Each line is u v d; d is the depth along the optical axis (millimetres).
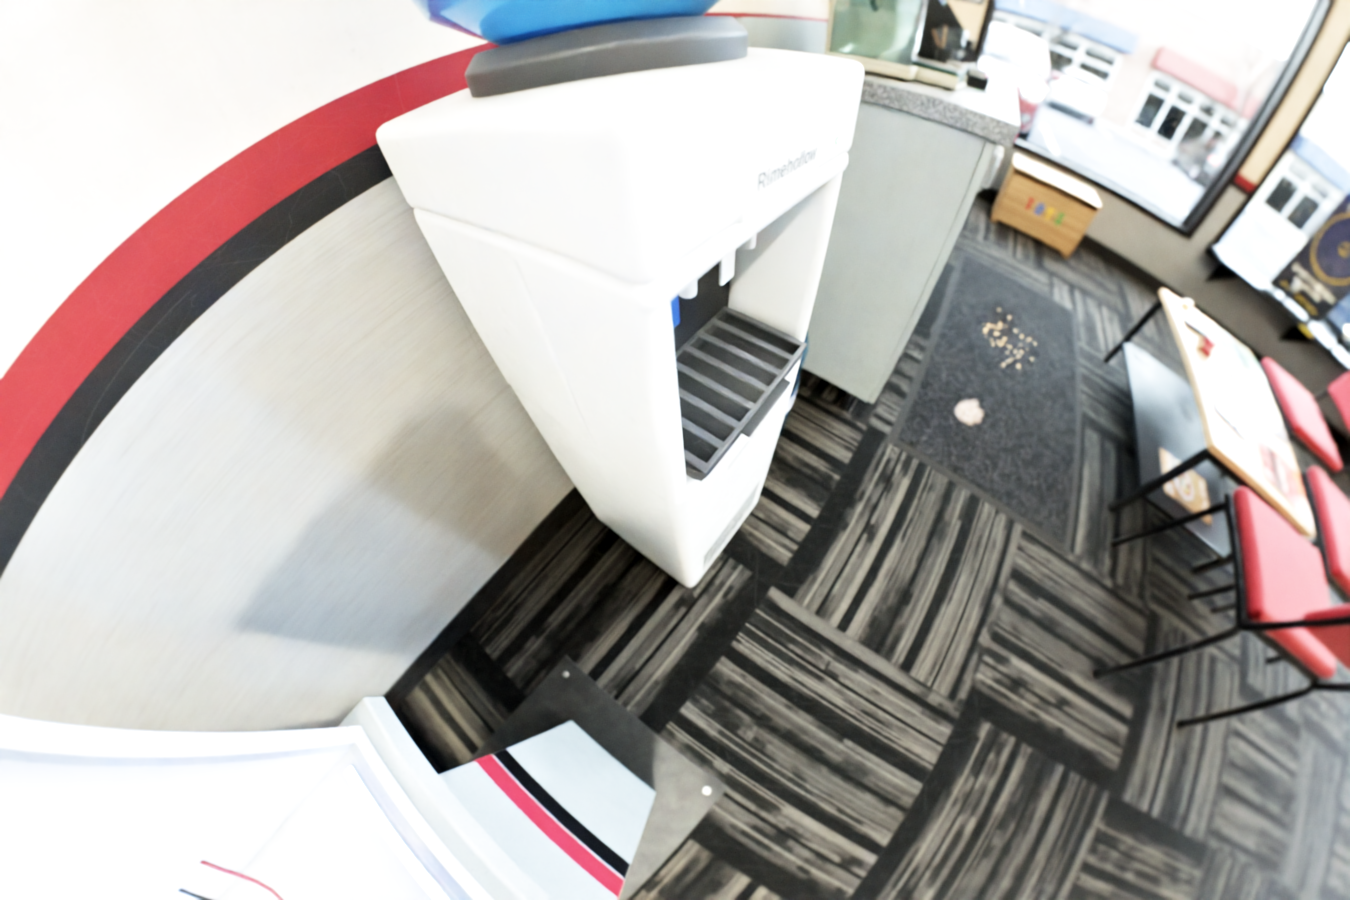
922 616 821
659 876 551
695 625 874
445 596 751
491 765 398
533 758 491
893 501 998
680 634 864
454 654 847
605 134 120
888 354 898
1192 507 681
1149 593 704
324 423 384
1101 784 474
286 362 313
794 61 194
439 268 422
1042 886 378
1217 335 708
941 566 882
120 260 134
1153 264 1469
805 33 642
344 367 378
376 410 443
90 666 153
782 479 1066
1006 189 1710
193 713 289
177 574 257
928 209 584
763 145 186
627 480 476
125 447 183
